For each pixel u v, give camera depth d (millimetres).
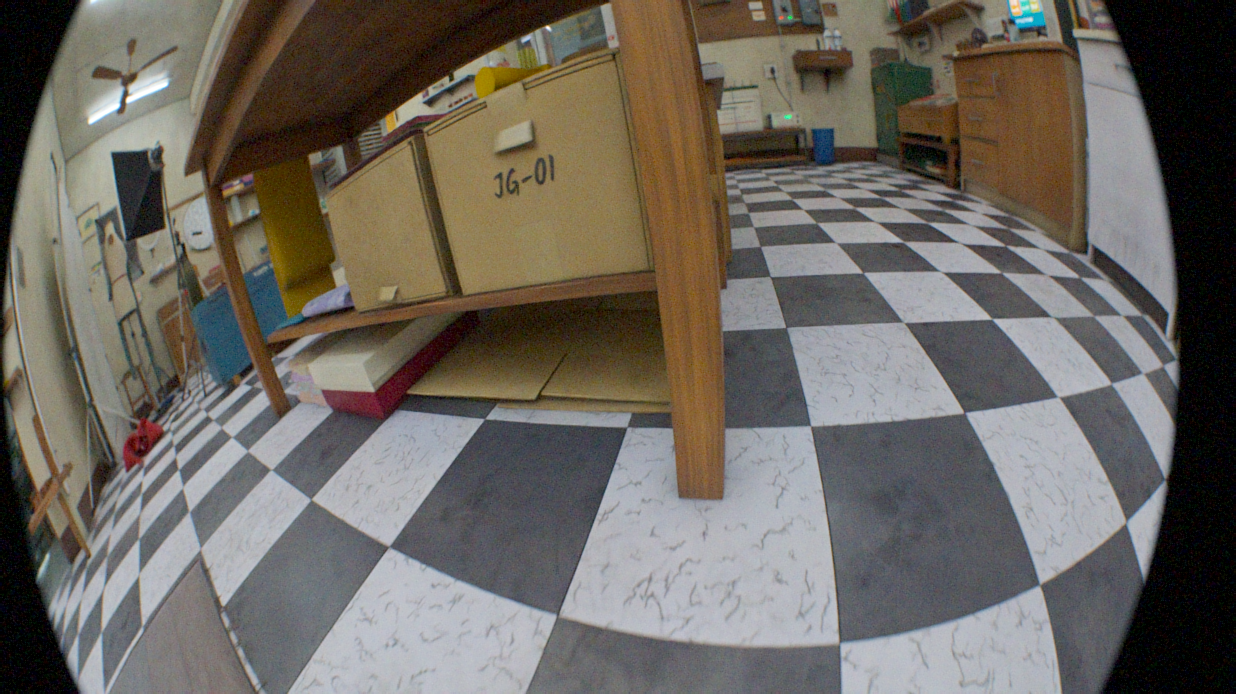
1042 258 503
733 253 1019
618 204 342
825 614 221
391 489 481
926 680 130
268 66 341
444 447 548
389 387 668
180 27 1036
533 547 363
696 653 235
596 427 513
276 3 287
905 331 491
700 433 331
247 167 666
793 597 246
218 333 1184
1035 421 222
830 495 314
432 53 803
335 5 397
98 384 779
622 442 477
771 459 381
